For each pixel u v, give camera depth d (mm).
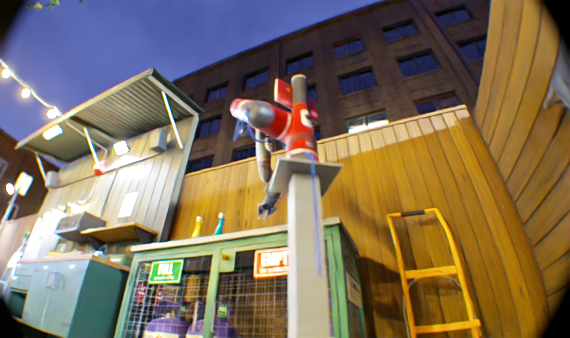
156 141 3008
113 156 3660
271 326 1772
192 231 2511
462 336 1332
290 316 793
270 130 1204
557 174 1050
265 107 1162
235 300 1973
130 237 2552
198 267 2045
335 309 1114
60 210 3523
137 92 3031
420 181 1915
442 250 1618
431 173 1913
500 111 1510
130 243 2566
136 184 3057
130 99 3133
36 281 1957
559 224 1077
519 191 1468
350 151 2292
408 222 1793
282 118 1201
